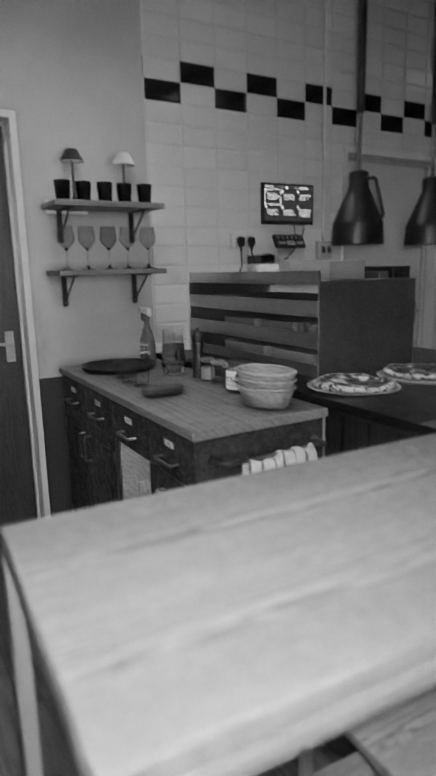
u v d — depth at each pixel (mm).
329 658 549
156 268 2734
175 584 684
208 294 3143
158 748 450
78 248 2760
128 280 2914
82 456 2582
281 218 3261
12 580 853
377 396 1918
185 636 586
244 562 731
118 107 2746
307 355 2479
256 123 3137
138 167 2844
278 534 805
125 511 894
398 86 3603
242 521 849
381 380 2093
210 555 751
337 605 634
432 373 2216
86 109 2673
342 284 2232
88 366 2755
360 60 1840
